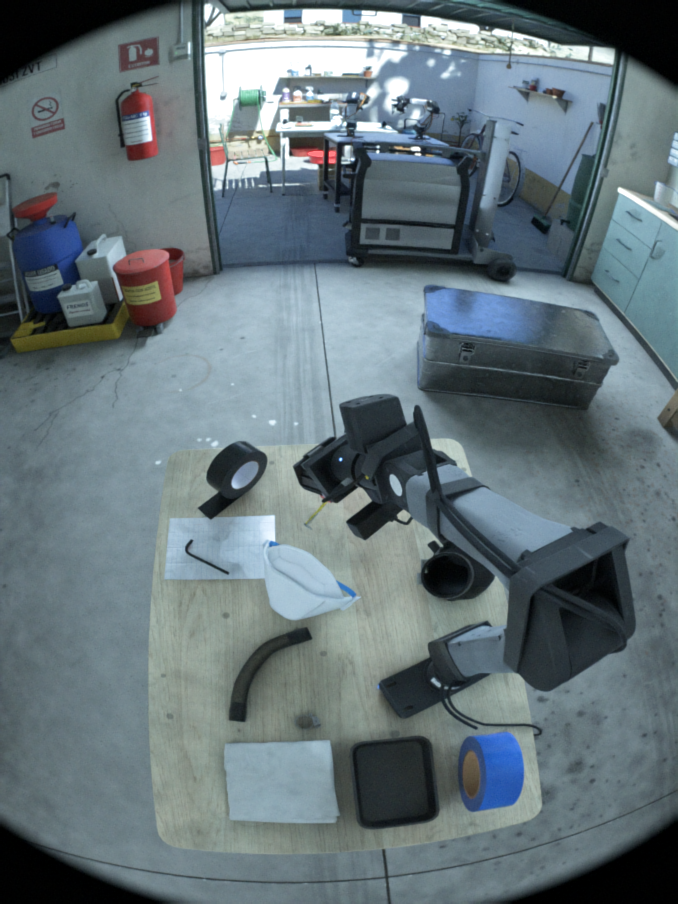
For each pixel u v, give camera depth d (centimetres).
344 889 74.9
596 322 187.9
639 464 177.8
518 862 77.8
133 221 226.5
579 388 187.7
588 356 171.0
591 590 34.0
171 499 82.2
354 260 269.6
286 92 419.1
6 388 201.4
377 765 52.9
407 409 193.9
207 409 191.7
